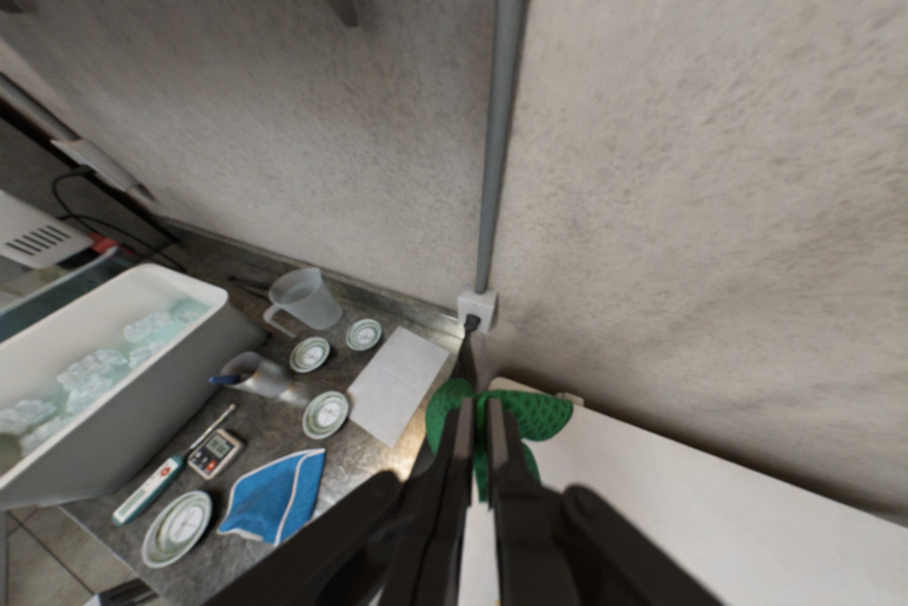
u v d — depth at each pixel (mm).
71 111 491
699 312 313
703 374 414
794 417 416
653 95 175
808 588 352
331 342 608
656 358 427
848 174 171
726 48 148
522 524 53
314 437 458
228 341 519
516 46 171
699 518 399
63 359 476
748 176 191
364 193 366
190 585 357
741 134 174
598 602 53
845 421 376
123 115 435
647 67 165
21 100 491
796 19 132
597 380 586
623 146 205
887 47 129
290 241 600
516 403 119
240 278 719
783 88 152
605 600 54
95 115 469
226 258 801
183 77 318
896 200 172
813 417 397
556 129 213
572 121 204
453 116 235
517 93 203
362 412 506
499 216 309
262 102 303
